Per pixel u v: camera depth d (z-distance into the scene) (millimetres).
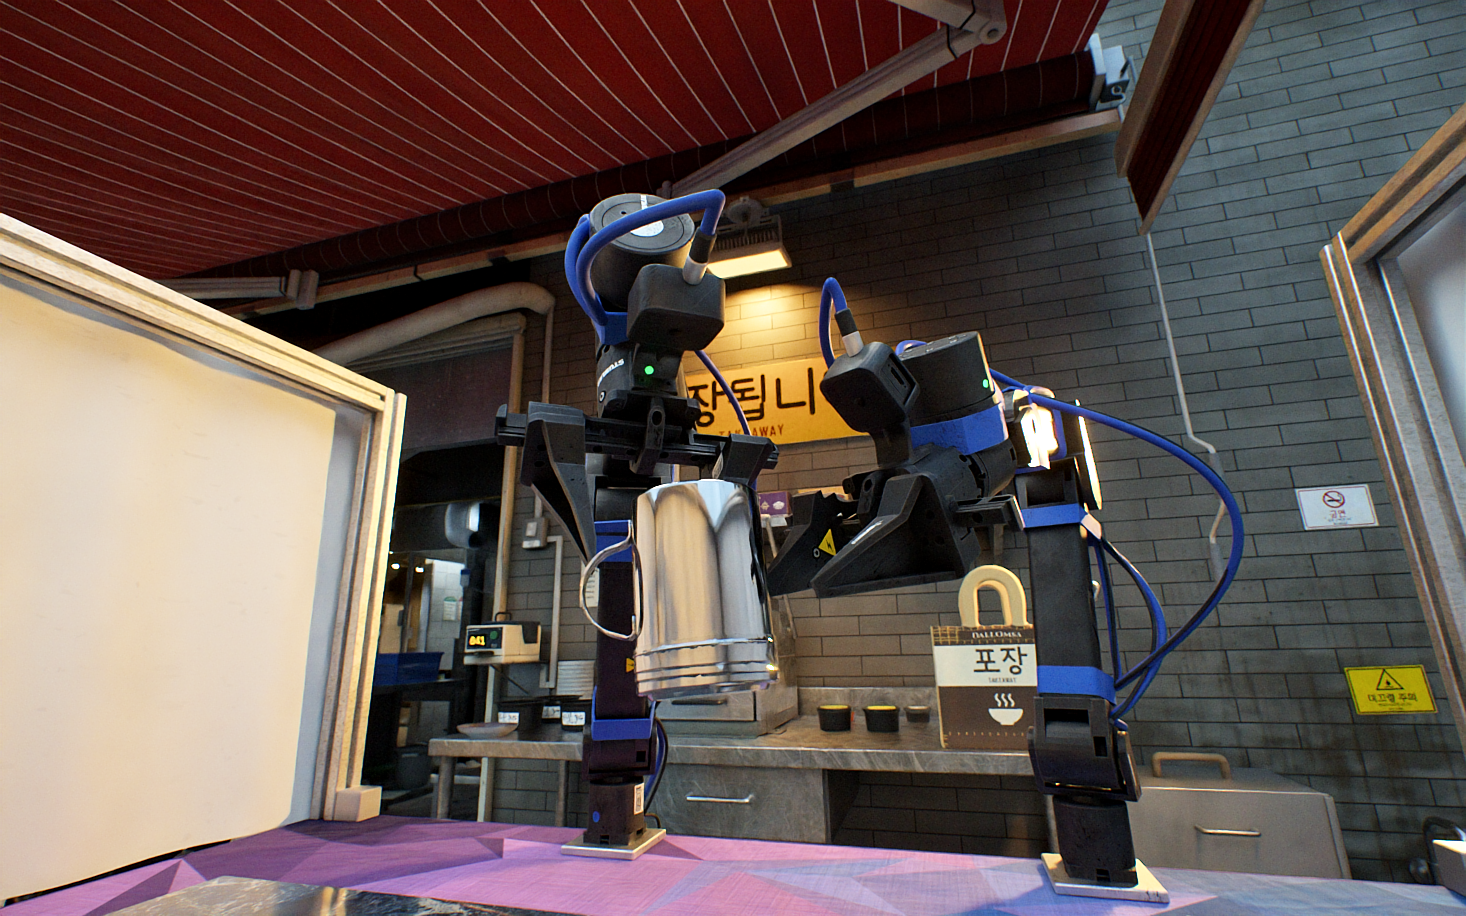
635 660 295
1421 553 596
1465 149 503
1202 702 1697
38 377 647
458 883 607
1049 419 616
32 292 647
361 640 909
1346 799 1566
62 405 665
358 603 913
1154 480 1856
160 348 750
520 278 2750
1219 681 1697
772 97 2105
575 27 1632
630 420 384
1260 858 1319
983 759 1253
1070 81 2026
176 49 1593
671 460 408
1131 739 1722
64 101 1729
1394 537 1663
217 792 768
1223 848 1340
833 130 2223
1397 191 578
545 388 2551
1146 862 1371
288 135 2013
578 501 337
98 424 689
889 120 2174
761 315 2364
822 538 401
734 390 2315
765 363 2312
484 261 2631
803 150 2275
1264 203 1951
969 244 2195
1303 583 1695
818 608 2047
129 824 688
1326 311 1833
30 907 572
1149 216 1723
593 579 2300
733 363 2350
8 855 598
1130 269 2019
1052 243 2112
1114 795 566
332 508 952
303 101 1841
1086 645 600
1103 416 530
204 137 1951
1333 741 1600
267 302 2954
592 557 326
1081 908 521
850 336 394
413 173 2356
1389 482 622
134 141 1927
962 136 2174
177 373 771
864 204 2351
